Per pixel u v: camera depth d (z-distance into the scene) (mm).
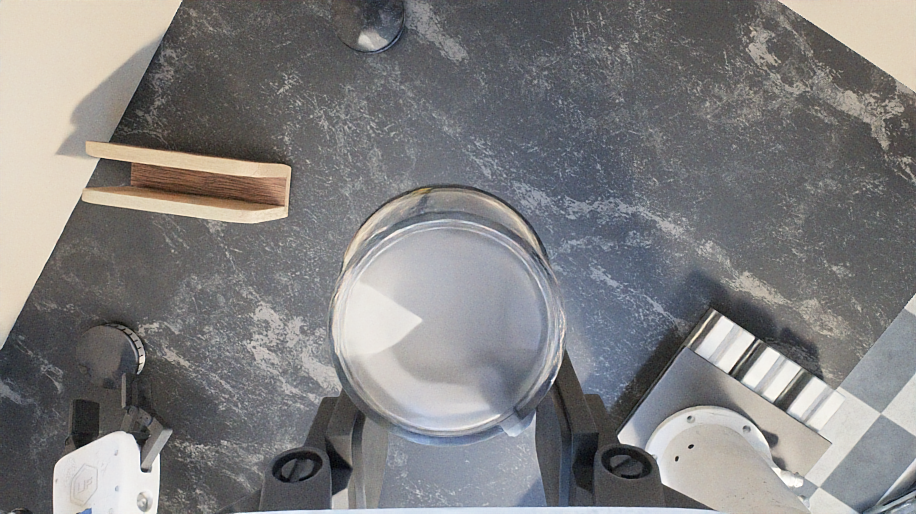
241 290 666
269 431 688
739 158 600
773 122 592
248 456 695
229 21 623
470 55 608
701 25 585
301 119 632
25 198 589
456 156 624
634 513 79
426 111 619
